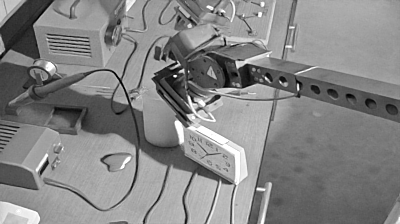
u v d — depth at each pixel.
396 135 2.325
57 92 1.178
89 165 1.019
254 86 1.212
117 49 1.306
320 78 0.632
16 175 0.937
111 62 1.265
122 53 1.293
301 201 2.036
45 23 1.176
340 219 1.974
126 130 1.094
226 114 1.139
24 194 0.959
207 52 0.810
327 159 2.206
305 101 2.480
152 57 1.284
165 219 0.929
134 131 1.092
